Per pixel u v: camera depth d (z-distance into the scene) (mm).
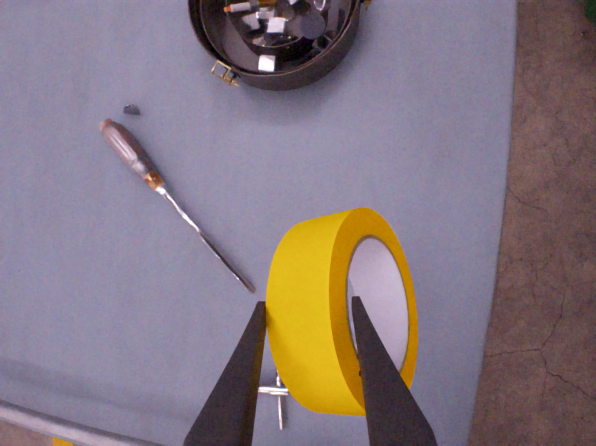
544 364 1335
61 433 555
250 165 534
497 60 474
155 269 568
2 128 594
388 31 493
